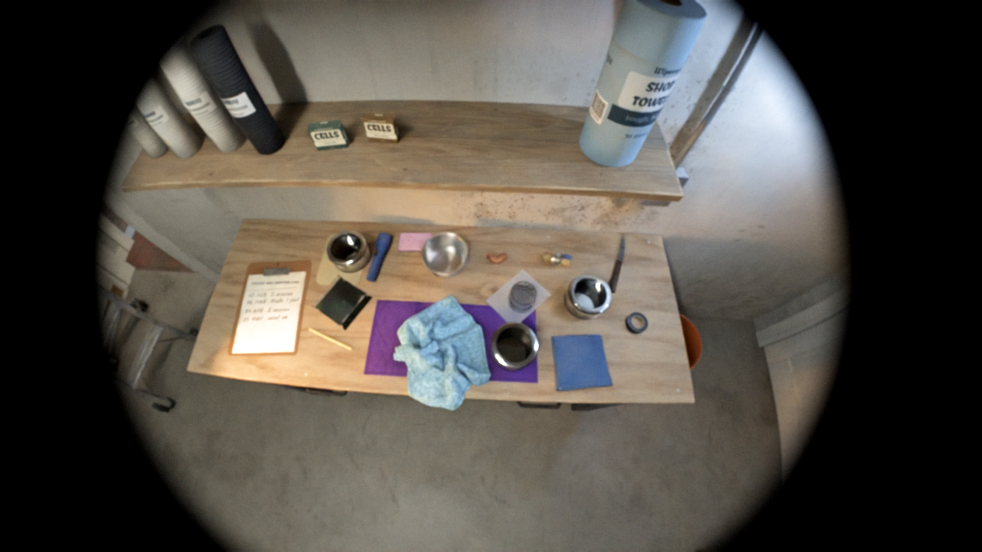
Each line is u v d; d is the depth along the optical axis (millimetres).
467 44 581
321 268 1046
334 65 623
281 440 1585
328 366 908
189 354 1775
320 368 905
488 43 578
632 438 1594
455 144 631
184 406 1638
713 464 1517
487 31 557
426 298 1001
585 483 1505
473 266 1050
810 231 1014
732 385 1697
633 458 1550
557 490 1494
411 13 532
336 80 654
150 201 1049
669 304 990
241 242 1094
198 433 1578
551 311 982
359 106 687
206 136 660
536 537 1402
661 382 885
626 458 1552
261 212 1105
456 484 1510
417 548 1380
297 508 1442
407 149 625
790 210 928
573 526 1419
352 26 552
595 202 980
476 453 1574
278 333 945
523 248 1080
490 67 622
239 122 548
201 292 1957
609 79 480
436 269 1044
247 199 1038
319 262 1058
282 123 668
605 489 1490
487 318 969
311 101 701
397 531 1413
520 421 1641
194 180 600
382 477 1521
